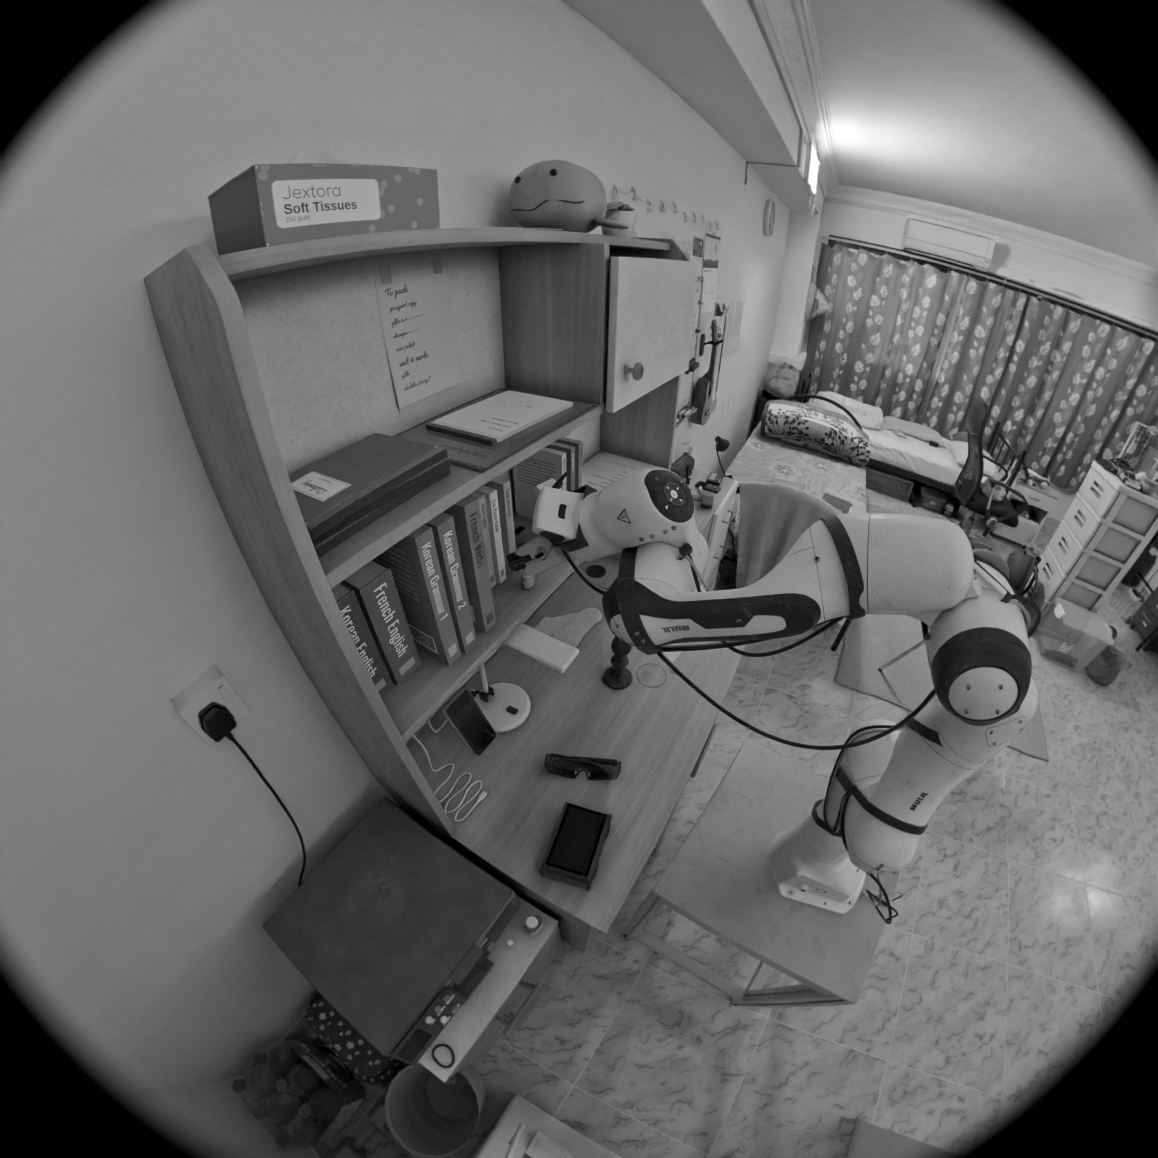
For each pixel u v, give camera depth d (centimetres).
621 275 65.4
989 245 239.9
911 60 84.1
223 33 22.9
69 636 33.4
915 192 242.0
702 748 99.7
